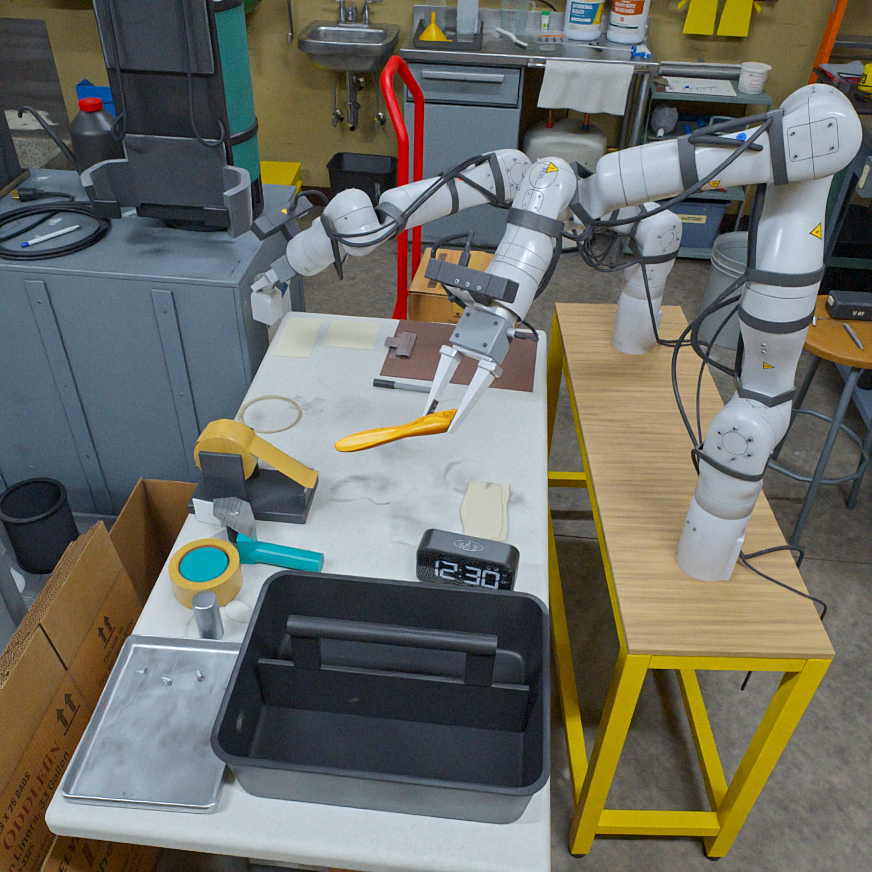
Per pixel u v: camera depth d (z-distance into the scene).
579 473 2.410
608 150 3.649
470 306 1.135
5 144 2.032
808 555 2.368
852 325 2.160
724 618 1.297
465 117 3.367
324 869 1.656
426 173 3.530
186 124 1.714
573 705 1.806
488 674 1.005
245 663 1.040
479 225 3.653
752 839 1.726
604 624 2.155
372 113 3.864
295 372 1.721
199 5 1.551
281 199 2.057
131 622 1.723
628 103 3.632
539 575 1.301
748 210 3.970
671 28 3.513
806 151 0.933
